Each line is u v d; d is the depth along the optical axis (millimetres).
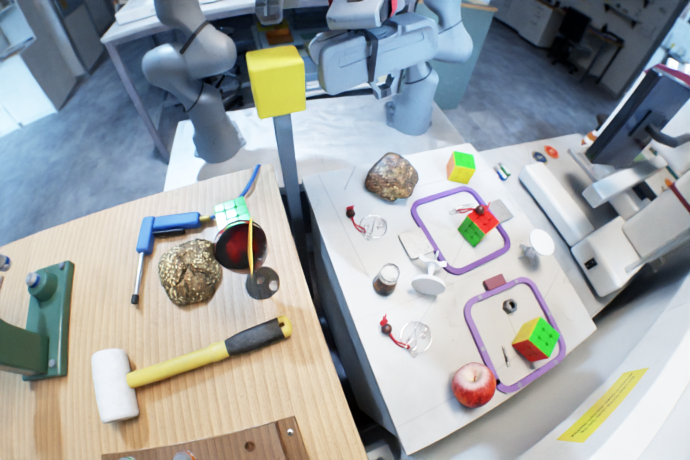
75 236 448
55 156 1708
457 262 547
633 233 584
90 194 1521
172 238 467
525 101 2502
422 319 479
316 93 1728
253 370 362
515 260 556
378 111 1055
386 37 338
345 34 337
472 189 648
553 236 721
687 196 421
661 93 308
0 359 210
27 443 231
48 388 289
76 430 267
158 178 1626
